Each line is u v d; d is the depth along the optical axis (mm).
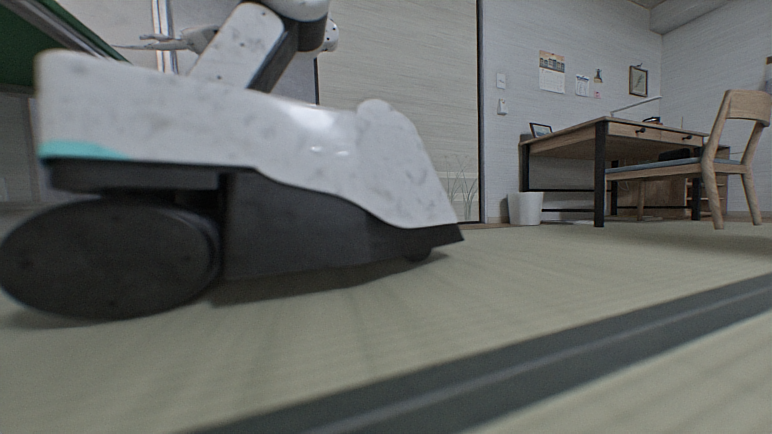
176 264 271
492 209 1540
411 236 400
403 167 429
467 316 260
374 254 335
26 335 237
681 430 126
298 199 308
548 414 137
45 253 230
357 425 132
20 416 142
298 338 222
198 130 264
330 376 171
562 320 247
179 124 256
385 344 210
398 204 391
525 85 1586
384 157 400
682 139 1353
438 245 446
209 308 294
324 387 161
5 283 221
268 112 305
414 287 356
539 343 207
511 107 1555
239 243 272
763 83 1630
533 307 279
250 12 446
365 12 1236
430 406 144
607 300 295
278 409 144
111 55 620
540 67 1623
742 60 1704
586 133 1223
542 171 1674
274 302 309
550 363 181
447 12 1396
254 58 452
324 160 330
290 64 2692
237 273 267
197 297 331
